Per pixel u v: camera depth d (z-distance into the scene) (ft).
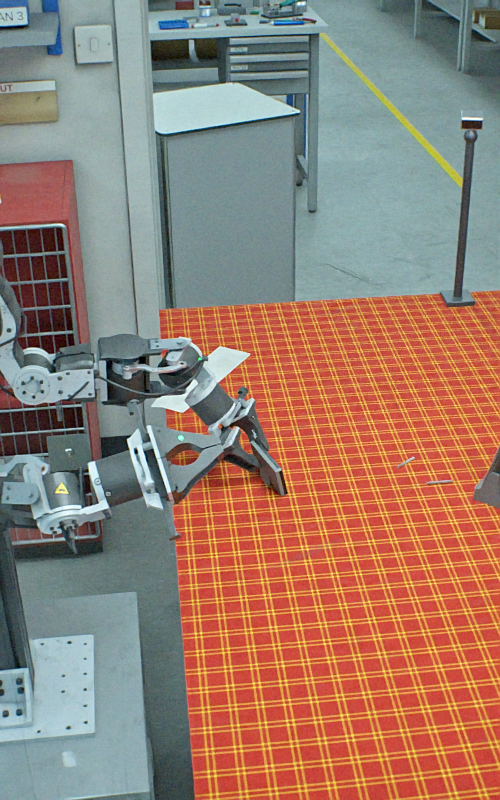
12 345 4.896
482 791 3.682
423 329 6.818
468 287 13.518
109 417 9.833
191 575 4.740
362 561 4.808
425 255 14.440
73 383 5.009
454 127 19.811
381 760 3.815
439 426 5.798
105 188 8.729
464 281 13.681
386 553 4.855
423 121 20.174
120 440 9.962
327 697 4.091
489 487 5.122
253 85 14.747
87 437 8.224
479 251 14.547
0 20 7.269
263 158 10.304
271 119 10.076
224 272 10.685
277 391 6.153
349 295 13.346
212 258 10.543
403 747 3.866
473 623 4.438
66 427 9.744
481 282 13.649
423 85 22.623
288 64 14.660
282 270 11.013
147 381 5.192
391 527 5.023
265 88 14.790
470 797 3.660
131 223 8.864
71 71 8.212
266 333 6.796
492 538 4.936
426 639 4.361
